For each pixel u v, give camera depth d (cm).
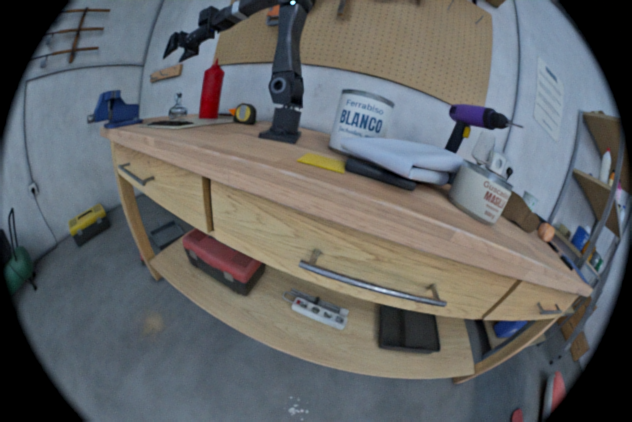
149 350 39.9
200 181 27.6
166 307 64.3
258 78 71.0
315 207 18.3
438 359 50.9
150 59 78.4
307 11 27.3
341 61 58.1
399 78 54.7
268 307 70.6
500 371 37.6
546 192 43.2
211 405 31.7
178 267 72.8
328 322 67.1
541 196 45.8
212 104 50.6
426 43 43.7
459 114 35.4
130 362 28.4
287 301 75.9
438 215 16.5
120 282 59.6
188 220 33.6
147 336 45.3
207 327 65.2
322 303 77.5
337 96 66.4
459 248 15.2
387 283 24.9
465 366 43.1
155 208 129.4
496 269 14.4
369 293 26.8
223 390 40.3
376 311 78.2
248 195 25.5
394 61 52.1
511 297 18.5
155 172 31.7
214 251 69.9
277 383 50.5
